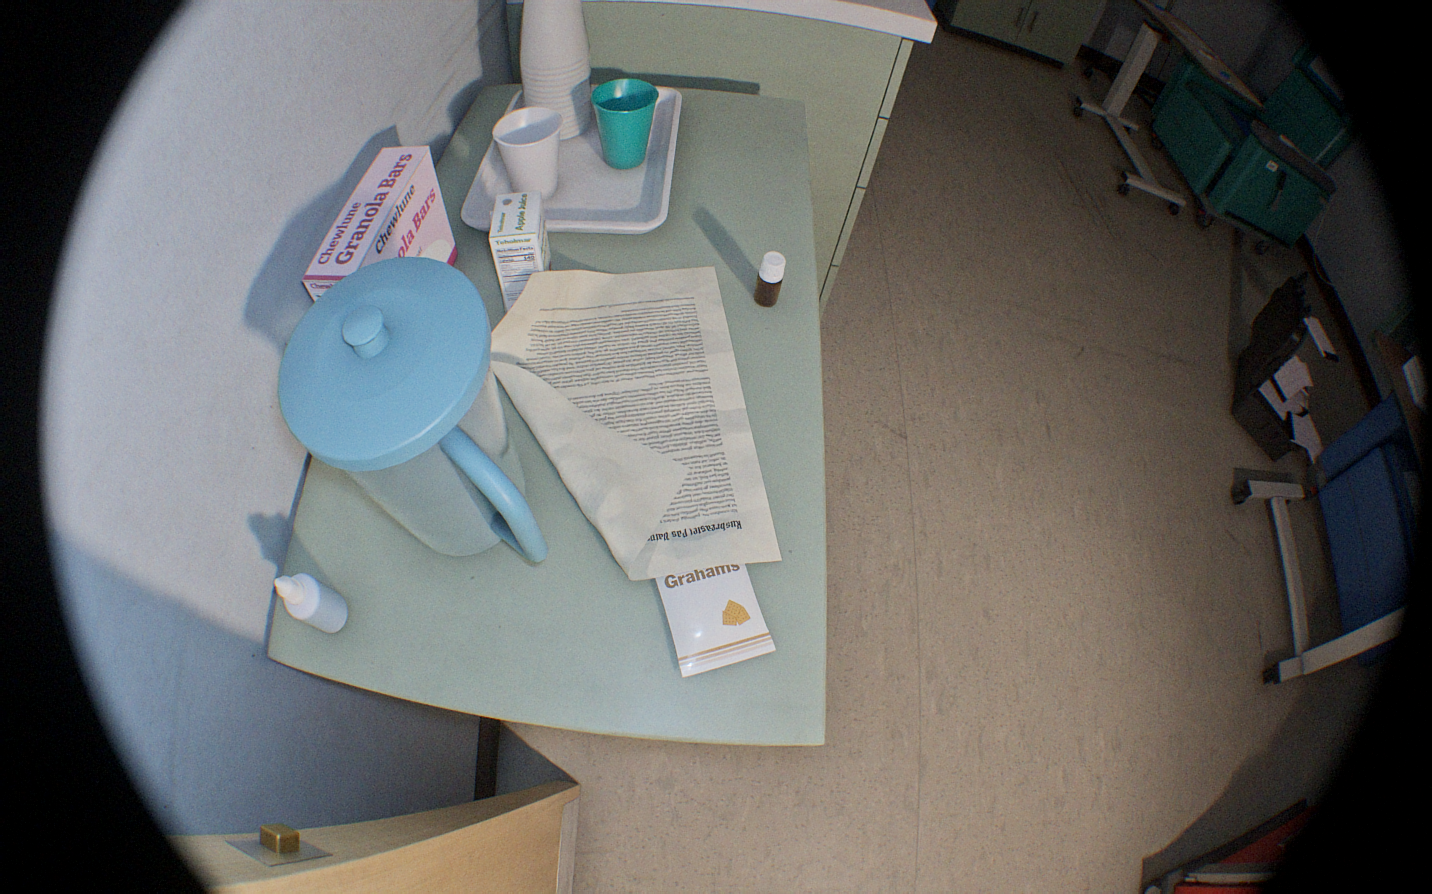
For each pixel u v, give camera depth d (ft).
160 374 0.831
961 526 4.472
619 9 2.376
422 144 1.942
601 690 1.299
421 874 0.922
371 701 1.852
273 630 1.221
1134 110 8.741
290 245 1.267
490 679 1.274
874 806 3.470
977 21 8.162
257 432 1.224
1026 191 6.601
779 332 1.805
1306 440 4.815
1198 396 5.469
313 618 1.134
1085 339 5.560
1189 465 5.016
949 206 6.201
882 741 3.687
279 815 1.124
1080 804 3.488
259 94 0.956
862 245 5.716
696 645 1.344
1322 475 4.653
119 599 0.685
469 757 2.950
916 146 6.679
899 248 5.764
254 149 1.008
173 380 0.877
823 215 3.507
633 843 3.225
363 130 1.501
